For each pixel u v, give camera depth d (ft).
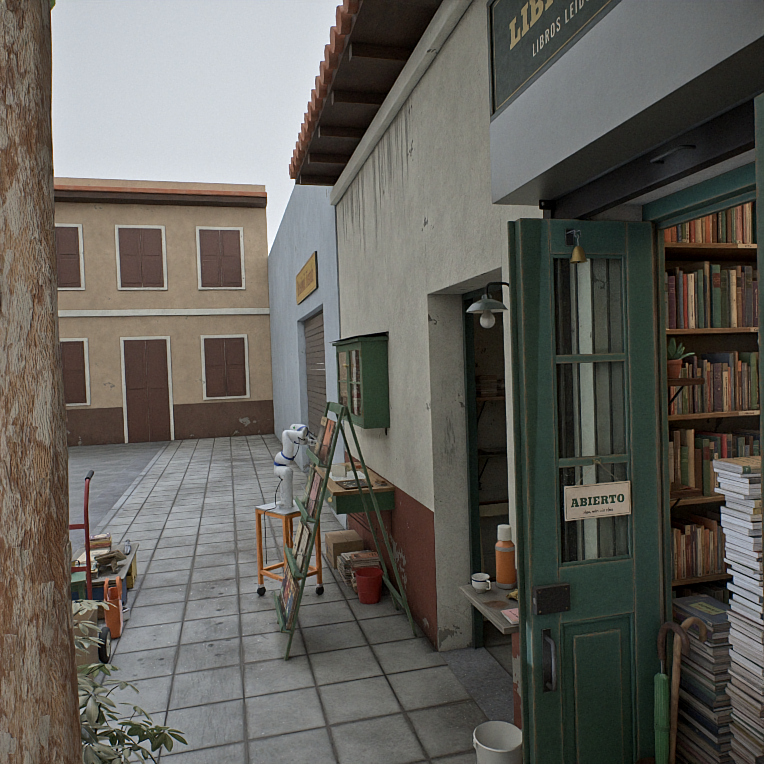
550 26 7.231
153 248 51.659
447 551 12.562
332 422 12.848
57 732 3.122
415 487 13.667
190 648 13.113
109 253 51.089
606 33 4.982
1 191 3.282
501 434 14.994
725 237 8.105
